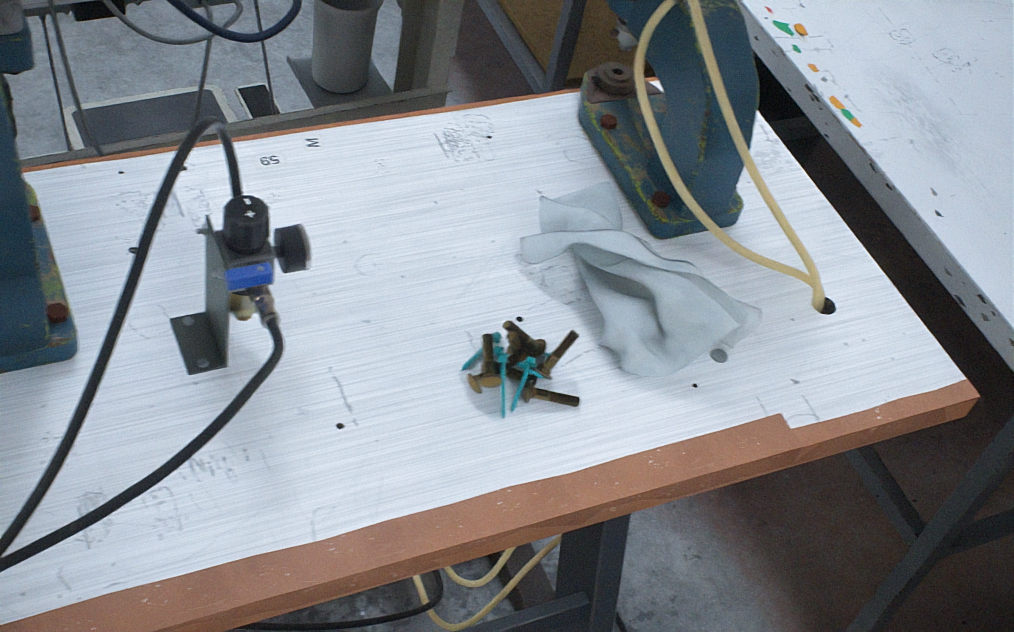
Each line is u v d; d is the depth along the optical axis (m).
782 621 2.052
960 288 1.504
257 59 2.726
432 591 1.979
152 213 0.988
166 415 1.193
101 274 1.289
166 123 2.382
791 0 1.802
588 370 1.317
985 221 1.559
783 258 1.477
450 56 2.216
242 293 1.195
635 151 1.503
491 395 1.274
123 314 0.979
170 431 1.183
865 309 1.445
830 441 1.318
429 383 1.271
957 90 1.729
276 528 1.136
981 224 1.554
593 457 1.246
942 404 1.370
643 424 1.283
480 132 1.529
